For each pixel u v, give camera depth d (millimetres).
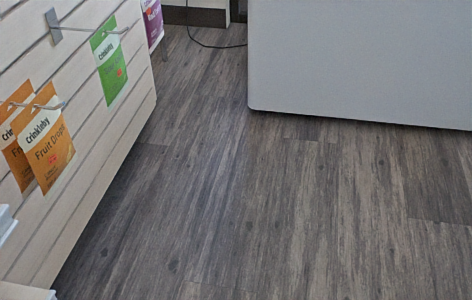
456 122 1385
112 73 836
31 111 623
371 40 1264
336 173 1319
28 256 824
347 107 1427
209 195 1260
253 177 1312
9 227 528
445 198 1235
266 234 1150
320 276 1053
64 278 1062
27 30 748
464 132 1455
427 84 1319
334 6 1220
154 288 1037
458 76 1283
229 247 1121
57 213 906
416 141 1425
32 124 628
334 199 1239
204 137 1462
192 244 1130
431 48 1245
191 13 2058
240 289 1030
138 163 1370
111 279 1057
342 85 1378
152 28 1016
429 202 1225
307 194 1256
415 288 1024
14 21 713
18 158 653
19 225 786
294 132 1473
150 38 1022
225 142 1440
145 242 1138
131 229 1172
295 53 1337
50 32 812
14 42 719
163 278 1056
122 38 1124
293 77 1393
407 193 1252
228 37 2011
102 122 1056
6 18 694
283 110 1485
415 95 1351
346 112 1441
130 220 1195
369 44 1273
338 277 1050
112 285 1045
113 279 1057
